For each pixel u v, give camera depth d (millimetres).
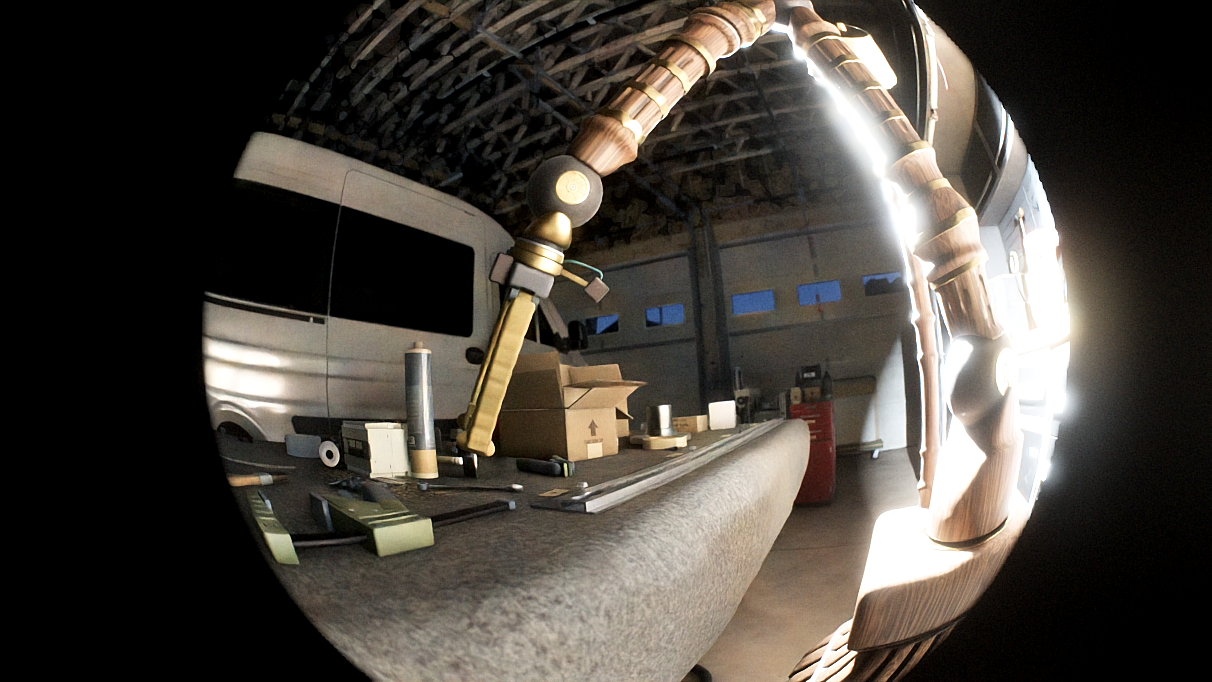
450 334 2974
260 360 1540
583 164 509
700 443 1158
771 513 746
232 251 2246
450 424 2834
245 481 274
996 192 1253
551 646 201
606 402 1002
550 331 4133
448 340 2959
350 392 2154
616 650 255
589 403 958
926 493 596
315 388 1918
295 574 143
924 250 476
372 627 132
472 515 371
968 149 1441
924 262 492
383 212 2556
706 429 1655
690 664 396
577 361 4367
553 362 1312
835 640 565
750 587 1755
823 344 5416
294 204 1836
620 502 487
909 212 491
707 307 6283
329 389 2012
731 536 523
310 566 174
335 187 2165
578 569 278
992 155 1114
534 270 514
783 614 1393
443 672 134
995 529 330
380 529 254
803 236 5659
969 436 432
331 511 276
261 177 1492
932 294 2154
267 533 143
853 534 2181
